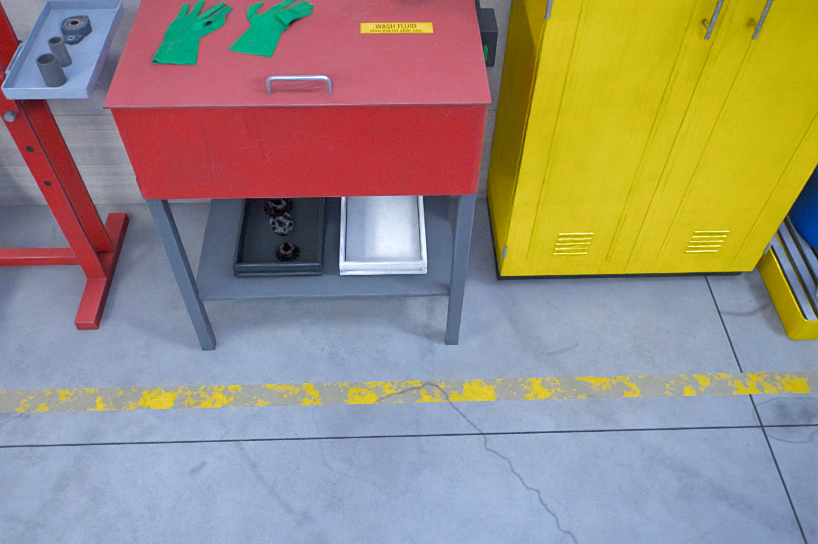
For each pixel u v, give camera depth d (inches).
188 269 73.21
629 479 74.59
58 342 84.16
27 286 89.28
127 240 94.28
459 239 70.16
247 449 76.07
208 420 78.13
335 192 63.96
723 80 66.66
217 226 83.60
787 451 76.82
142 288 89.34
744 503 73.15
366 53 60.53
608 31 62.22
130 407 78.95
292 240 81.68
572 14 60.83
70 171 80.19
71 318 86.34
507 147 81.01
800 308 84.39
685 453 76.50
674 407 79.95
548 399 80.35
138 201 98.24
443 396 80.37
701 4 60.54
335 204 86.12
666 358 83.98
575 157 73.43
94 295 86.60
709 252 85.94
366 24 63.24
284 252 79.23
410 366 82.80
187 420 78.09
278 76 55.66
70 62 65.65
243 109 56.56
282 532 70.63
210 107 56.02
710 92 67.68
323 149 60.04
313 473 74.50
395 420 78.45
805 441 77.58
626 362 83.56
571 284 90.72
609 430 78.24
